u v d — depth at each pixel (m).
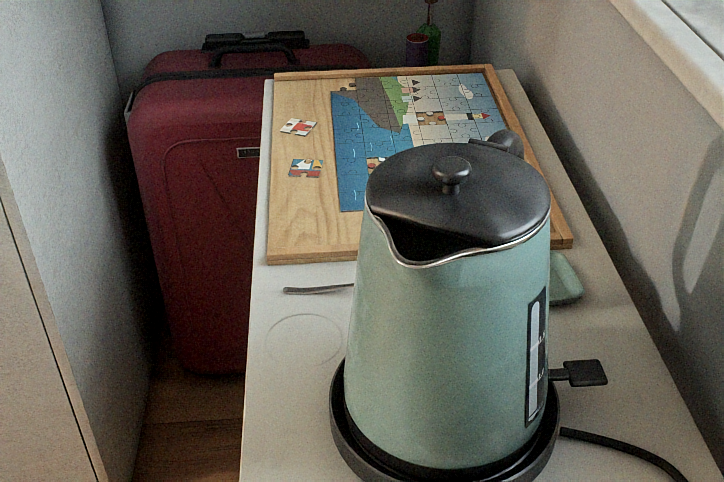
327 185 0.904
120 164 1.550
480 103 1.054
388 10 1.537
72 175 1.246
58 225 1.168
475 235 0.472
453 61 1.610
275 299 0.757
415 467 0.565
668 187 0.718
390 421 0.553
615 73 0.831
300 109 1.052
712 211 0.639
